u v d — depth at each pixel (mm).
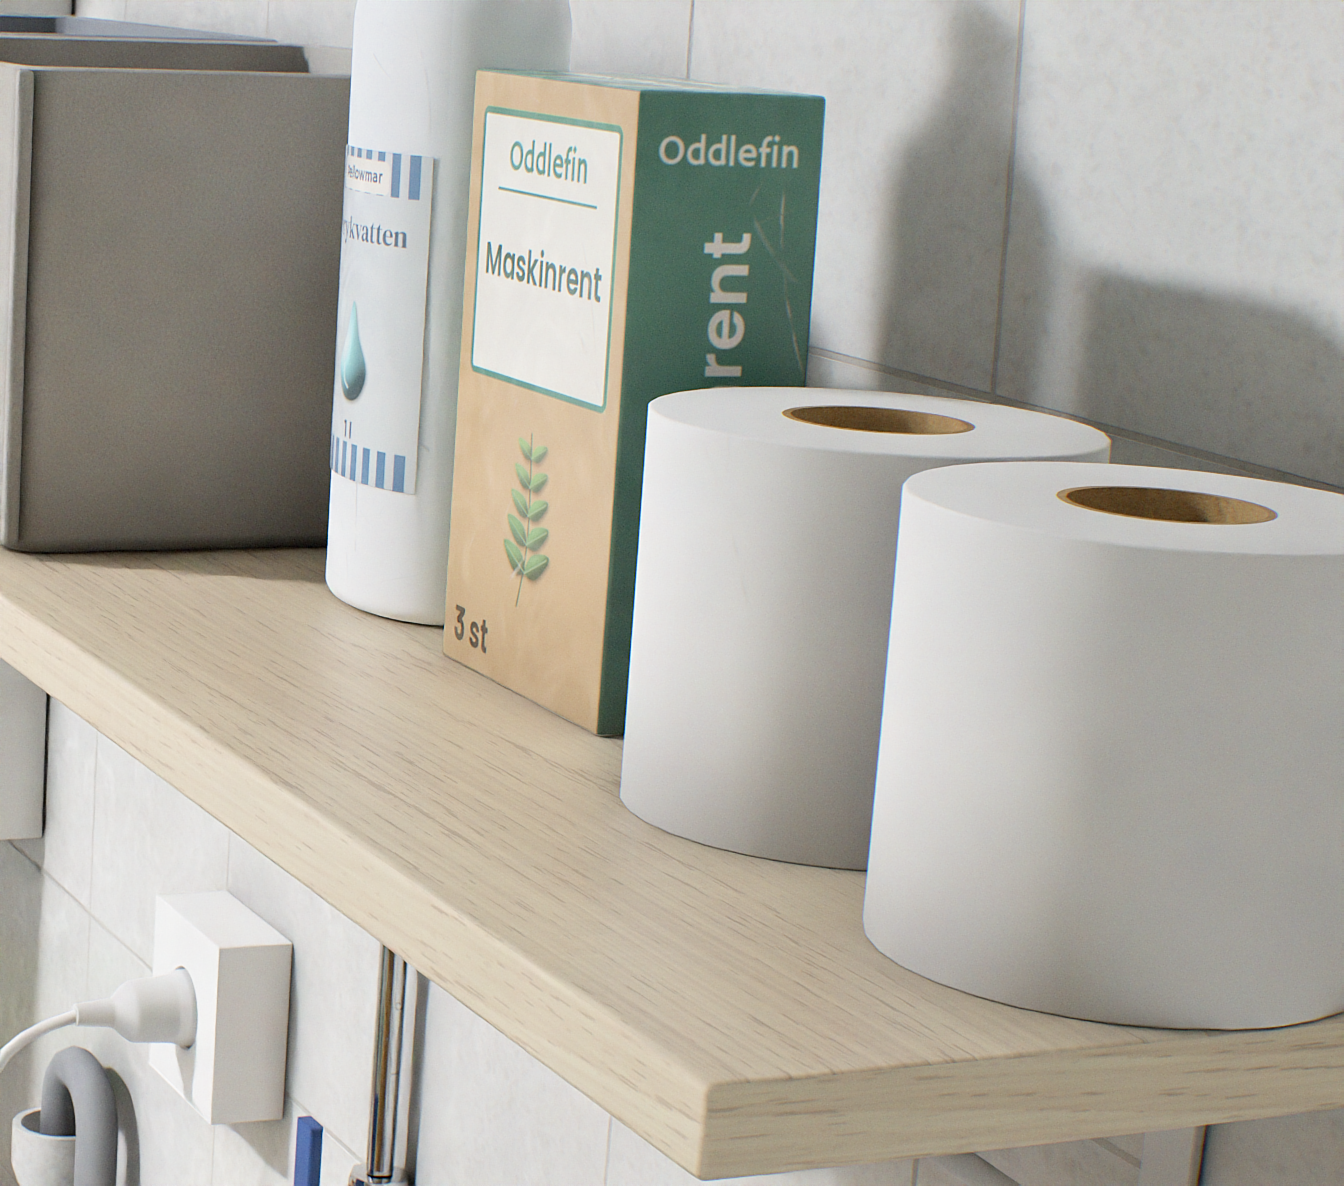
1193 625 622
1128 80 887
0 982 1951
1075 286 916
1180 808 630
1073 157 914
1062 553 631
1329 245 810
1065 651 633
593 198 855
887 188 1009
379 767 826
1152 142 879
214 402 1091
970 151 964
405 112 970
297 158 1081
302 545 1116
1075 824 638
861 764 741
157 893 1680
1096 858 637
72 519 1085
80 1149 1716
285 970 1506
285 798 798
